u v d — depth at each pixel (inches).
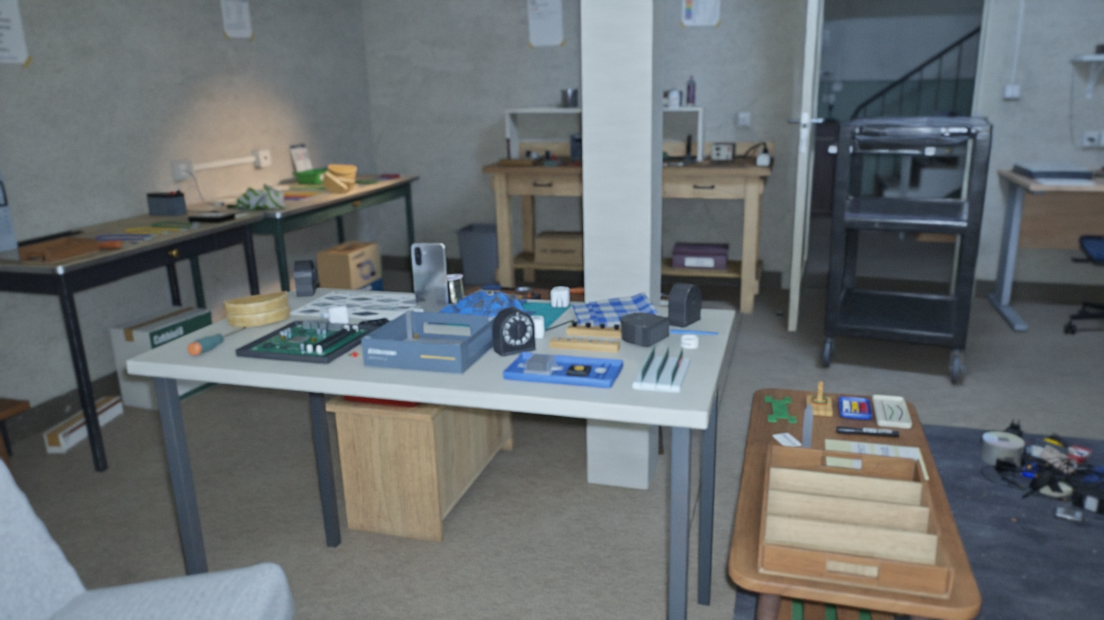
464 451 95.24
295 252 182.30
